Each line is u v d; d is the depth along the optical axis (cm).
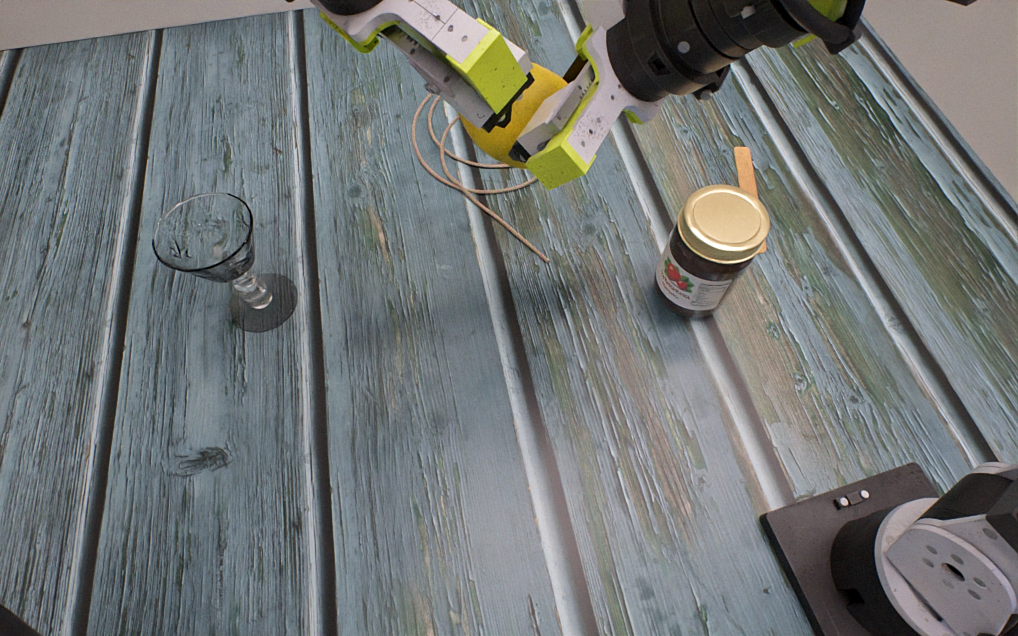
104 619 42.4
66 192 62.2
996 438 48.2
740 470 47.2
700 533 44.8
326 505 46.1
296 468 47.6
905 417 49.2
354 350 52.8
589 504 46.0
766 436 48.5
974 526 28.8
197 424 49.5
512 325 53.9
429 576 43.6
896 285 55.5
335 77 70.7
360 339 53.3
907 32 69.2
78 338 53.6
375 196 61.5
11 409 50.3
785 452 47.8
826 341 52.7
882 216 59.6
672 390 50.6
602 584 43.2
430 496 46.4
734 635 41.5
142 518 45.8
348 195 61.6
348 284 56.2
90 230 59.7
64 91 70.0
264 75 71.0
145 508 46.2
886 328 53.3
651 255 57.5
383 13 25.4
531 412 49.7
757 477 46.9
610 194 61.4
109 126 67.0
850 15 24.4
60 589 43.4
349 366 52.0
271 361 52.3
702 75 30.2
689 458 47.7
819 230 58.8
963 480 33.4
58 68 72.0
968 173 62.3
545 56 72.2
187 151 65.0
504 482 46.9
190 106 68.5
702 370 51.5
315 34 74.8
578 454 47.9
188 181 62.8
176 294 55.9
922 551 32.5
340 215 60.4
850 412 49.4
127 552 44.6
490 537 44.9
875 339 52.8
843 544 41.3
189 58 72.7
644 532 44.9
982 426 48.7
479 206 60.4
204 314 54.8
